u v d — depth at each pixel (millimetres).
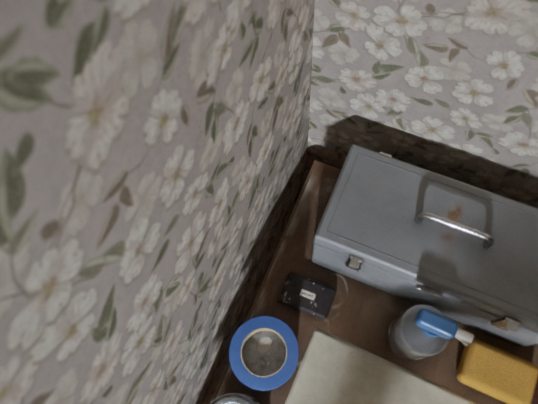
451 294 891
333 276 1080
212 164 599
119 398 592
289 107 887
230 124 610
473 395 997
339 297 1065
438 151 1031
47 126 297
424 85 864
